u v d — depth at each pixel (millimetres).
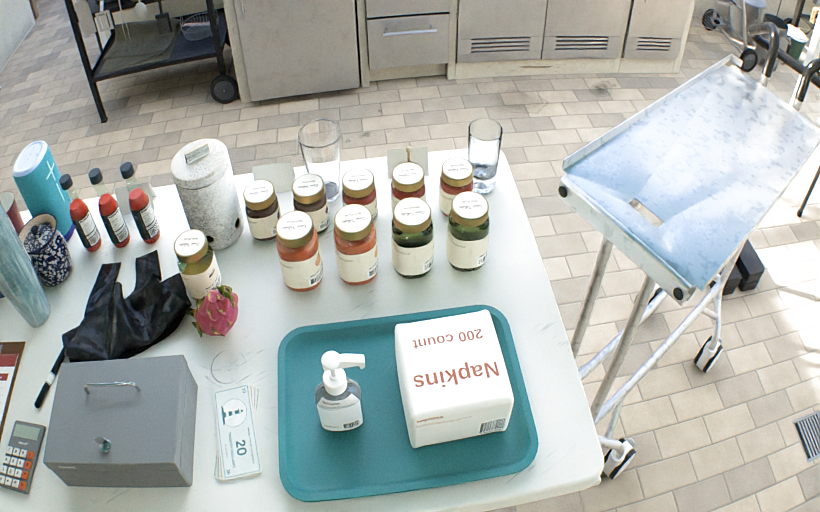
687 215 963
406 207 1040
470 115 2690
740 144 1100
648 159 1061
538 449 879
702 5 3452
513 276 1104
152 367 881
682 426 1662
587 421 905
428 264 1083
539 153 2510
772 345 1827
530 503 1545
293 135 2622
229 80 2724
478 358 875
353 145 2562
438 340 898
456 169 1150
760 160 1068
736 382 1745
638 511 1499
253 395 947
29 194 1054
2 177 2555
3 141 2771
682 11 2686
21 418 899
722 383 1748
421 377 857
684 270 882
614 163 1052
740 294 1985
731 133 1124
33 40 3617
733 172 1040
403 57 2743
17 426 875
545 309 1053
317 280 1076
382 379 966
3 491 800
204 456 876
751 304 1952
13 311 1060
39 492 809
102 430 804
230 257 1149
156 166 2524
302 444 891
